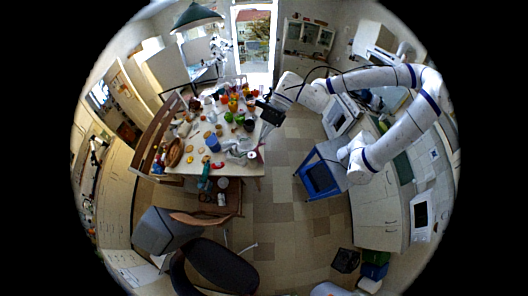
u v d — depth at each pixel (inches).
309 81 96.46
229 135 32.45
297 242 42.30
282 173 58.74
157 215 23.40
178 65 38.67
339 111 49.23
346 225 44.52
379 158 13.56
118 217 22.92
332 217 47.36
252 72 121.55
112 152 26.38
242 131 33.22
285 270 35.17
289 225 46.43
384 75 7.45
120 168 33.26
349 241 39.77
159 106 67.02
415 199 13.22
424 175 14.29
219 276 20.37
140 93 47.43
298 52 78.17
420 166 17.11
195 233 35.05
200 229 39.99
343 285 24.97
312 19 42.90
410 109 5.71
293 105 86.37
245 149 29.18
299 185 55.79
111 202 20.76
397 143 9.38
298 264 36.53
